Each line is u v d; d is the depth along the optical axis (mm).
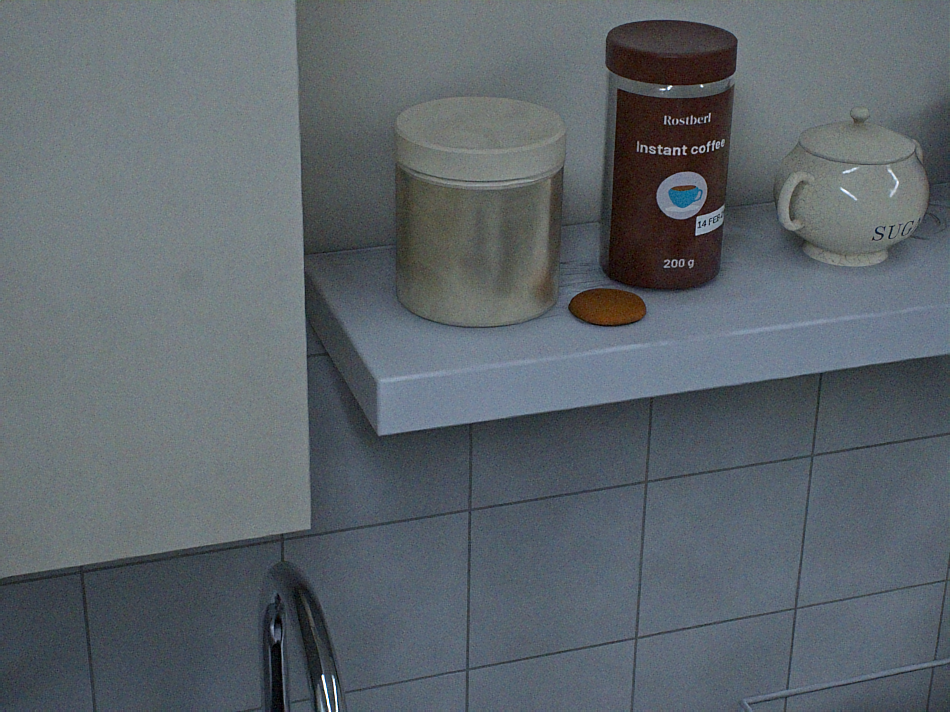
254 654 1399
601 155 1323
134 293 916
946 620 1624
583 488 1433
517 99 1282
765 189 1381
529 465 1407
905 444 1522
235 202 913
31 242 888
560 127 1157
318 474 1350
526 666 1491
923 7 1358
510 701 1501
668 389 1171
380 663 1441
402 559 1406
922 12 1360
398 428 1117
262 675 1328
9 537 951
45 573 1310
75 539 964
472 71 1262
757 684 1582
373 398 1113
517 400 1137
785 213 1235
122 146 882
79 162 879
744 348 1177
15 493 941
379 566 1402
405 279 1182
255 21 877
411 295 1180
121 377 933
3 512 944
